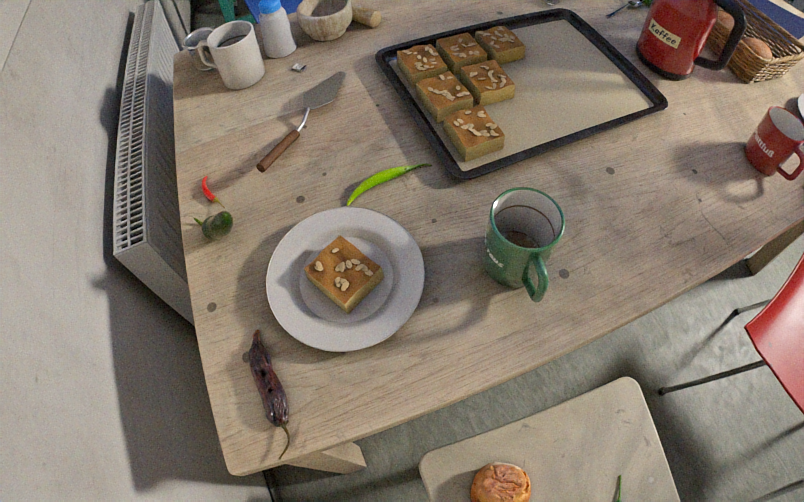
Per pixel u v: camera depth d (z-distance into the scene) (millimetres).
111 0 907
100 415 485
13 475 313
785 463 1032
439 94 663
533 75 728
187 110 715
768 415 1108
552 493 678
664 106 677
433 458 716
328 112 695
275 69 755
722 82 747
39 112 522
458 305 535
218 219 510
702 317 1286
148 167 732
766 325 794
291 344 515
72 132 624
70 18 669
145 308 760
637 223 586
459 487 691
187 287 790
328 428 468
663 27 664
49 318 446
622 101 699
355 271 521
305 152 655
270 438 461
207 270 563
